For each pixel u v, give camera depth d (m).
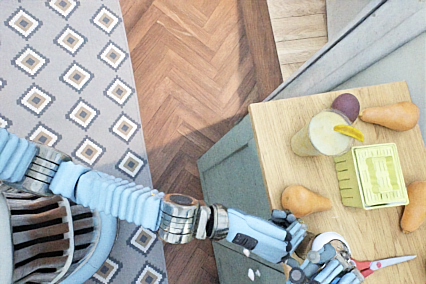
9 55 1.523
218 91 1.705
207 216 0.549
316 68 1.194
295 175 0.740
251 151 0.806
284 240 0.554
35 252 0.731
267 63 1.782
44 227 0.791
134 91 1.613
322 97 0.786
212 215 0.552
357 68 0.984
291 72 1.808
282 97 1.473
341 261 0.456
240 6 1.810
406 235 0.768
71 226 0.911
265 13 1.828
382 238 0.756
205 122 1.663
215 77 1.714
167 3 1.726
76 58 1.580
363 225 0.752
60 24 1.591
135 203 0.556
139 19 1.693
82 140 1.523
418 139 0.817
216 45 1.745
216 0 1.786
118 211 0.570
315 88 1.190
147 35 1.676
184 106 1.654
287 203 0.678
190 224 0.536
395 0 0.846
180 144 1.618
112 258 1.467
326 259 0.449
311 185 0.743
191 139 1.634
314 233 0.726
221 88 1.711
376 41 0.904
